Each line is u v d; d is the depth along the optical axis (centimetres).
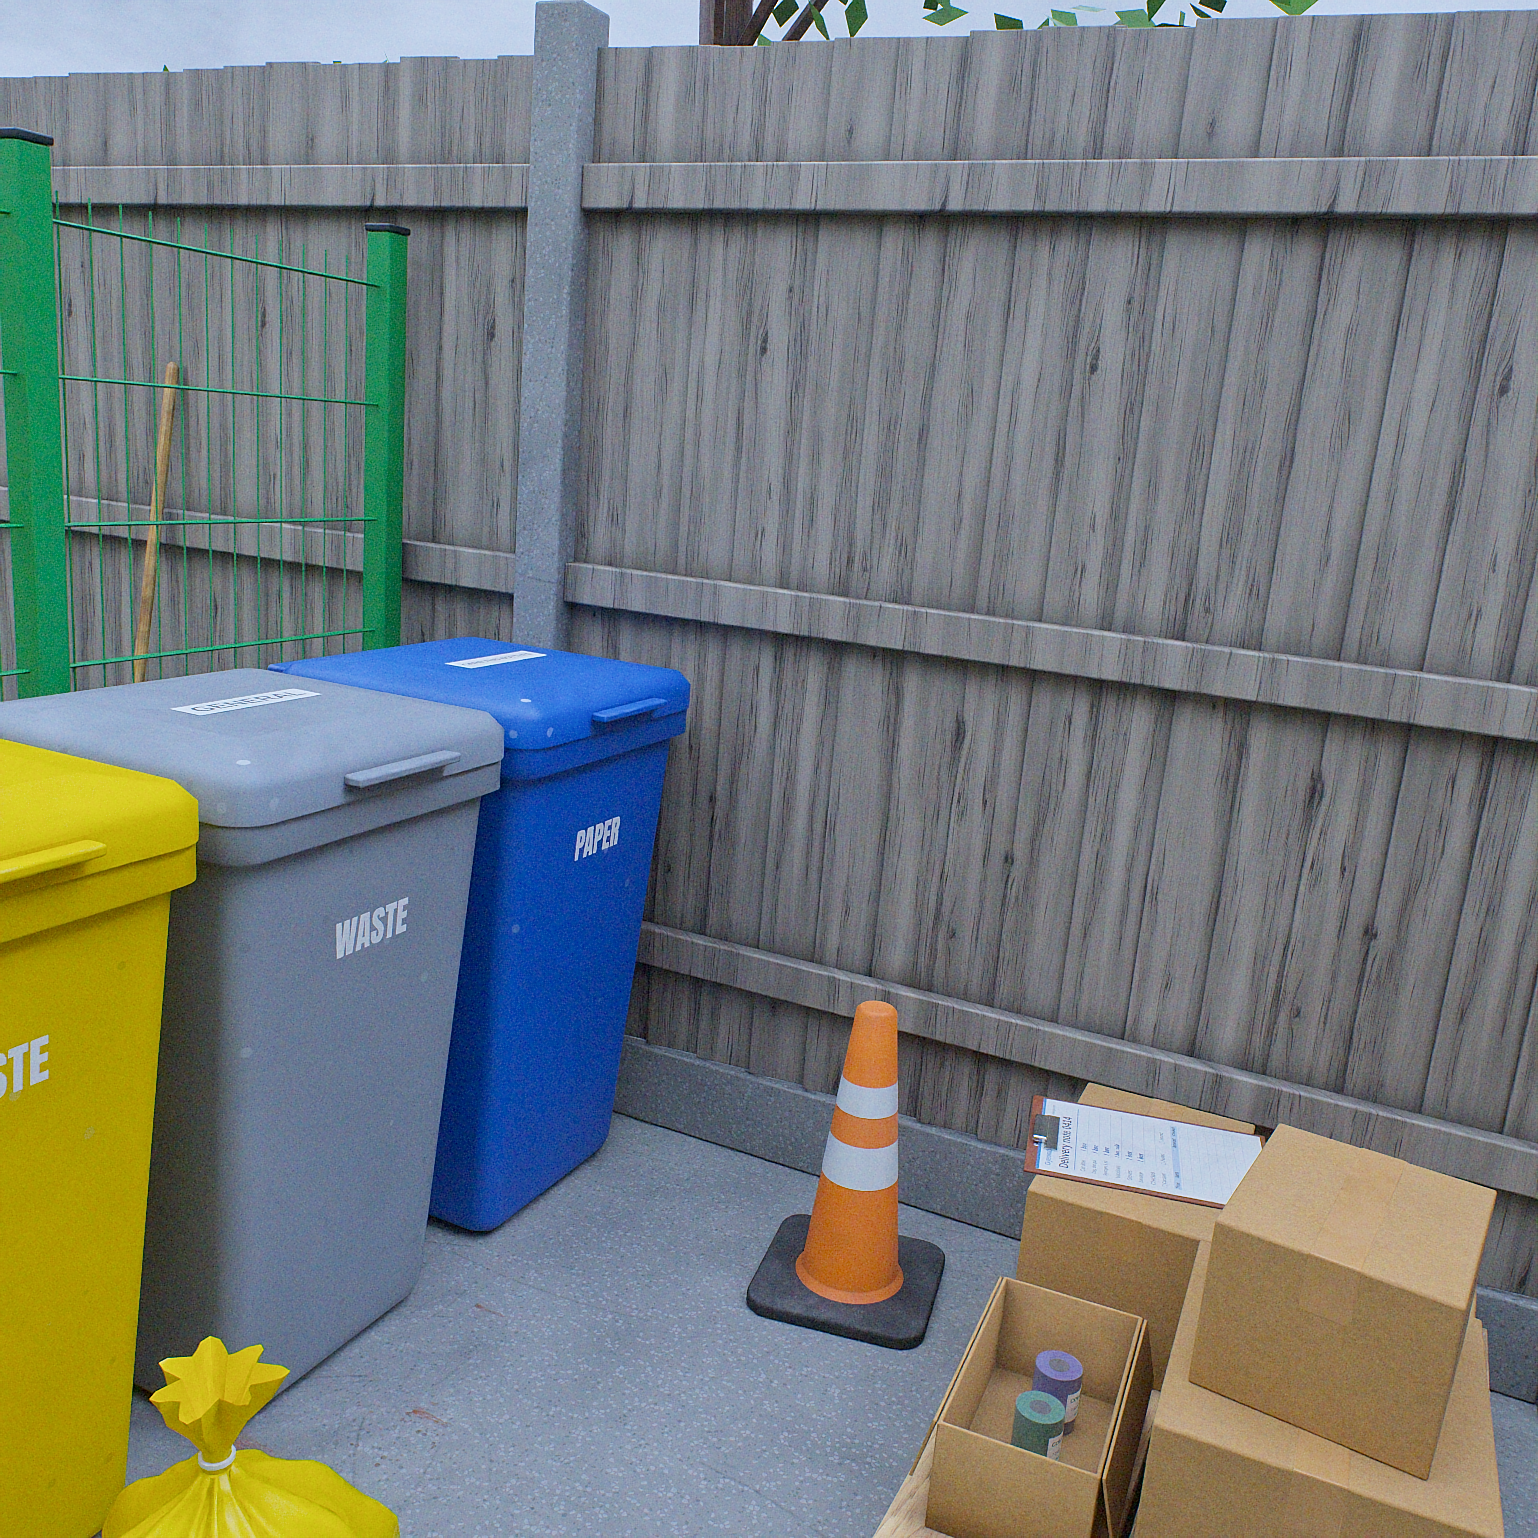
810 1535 165.2
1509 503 182.6
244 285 267.8
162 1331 172.4
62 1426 145.2
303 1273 175.9
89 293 285.6
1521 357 179.0
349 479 265.7
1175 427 198.8
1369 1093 203.3
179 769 148.0
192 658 292.2
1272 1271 131.4
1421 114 179.4
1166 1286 170.7
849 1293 207.4
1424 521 187.4
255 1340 170.5
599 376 237.6
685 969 247.4
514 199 234.9
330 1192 176.8
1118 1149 187.2
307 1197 172.8
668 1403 185.6
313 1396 181.4
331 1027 168.8
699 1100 253.8
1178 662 201.0
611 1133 255.2
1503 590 184.8
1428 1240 133.1
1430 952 196.7
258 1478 123.5
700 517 234.0
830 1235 207.6
